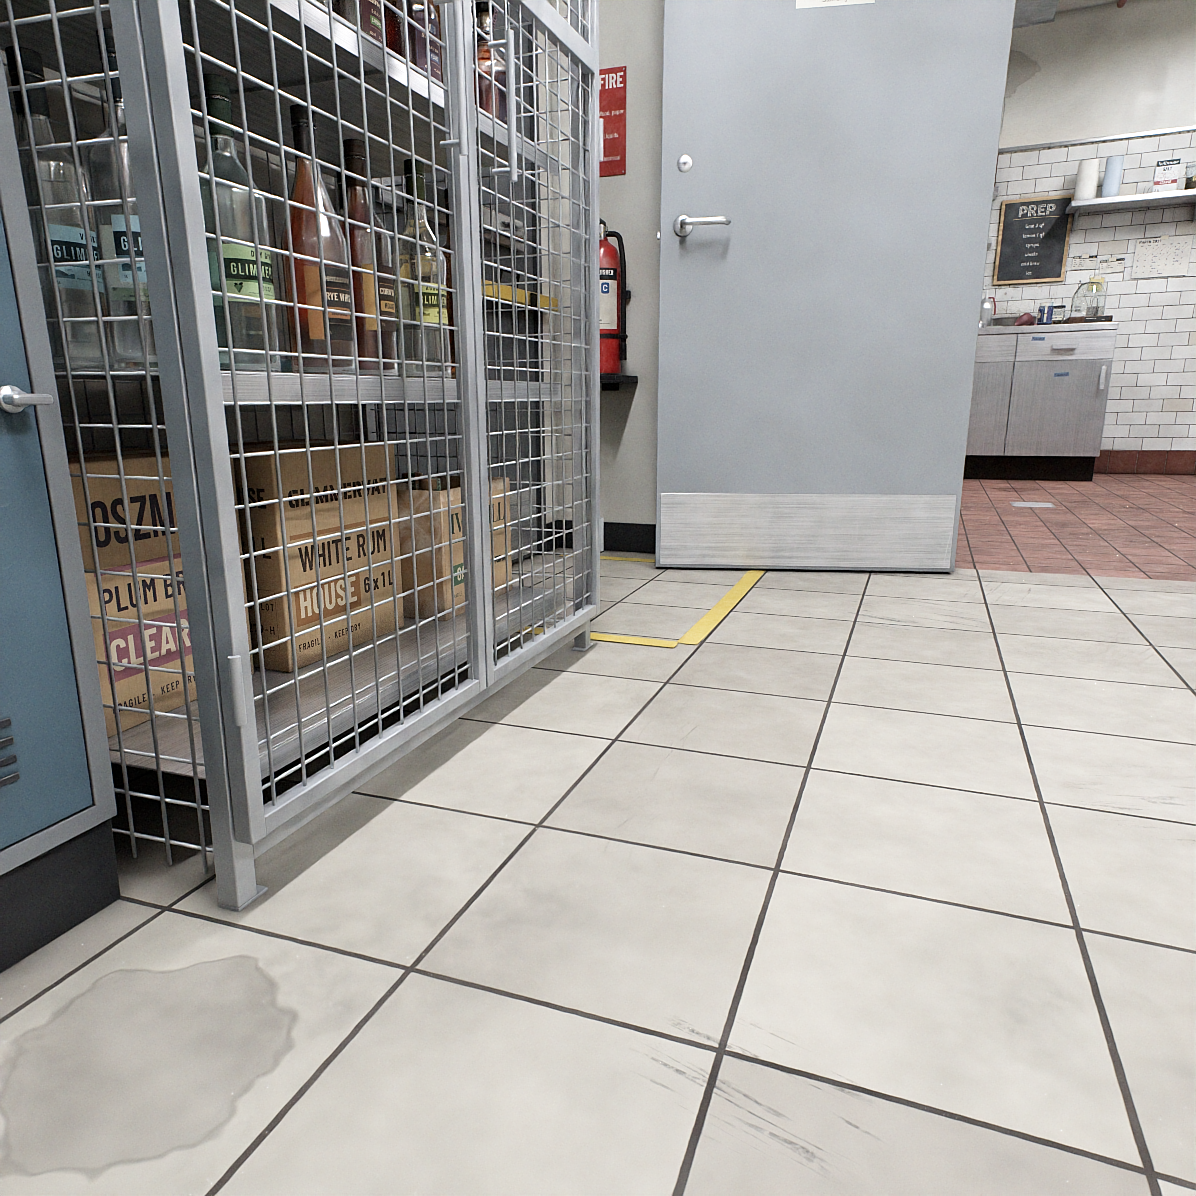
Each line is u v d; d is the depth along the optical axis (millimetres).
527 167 2690
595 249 1683
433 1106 678
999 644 1898
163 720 1122
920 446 2553
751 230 2476
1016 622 2078
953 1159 634
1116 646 1881
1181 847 1060
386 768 1283
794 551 2664
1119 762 1297
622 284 2750
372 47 1116
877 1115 669
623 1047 736
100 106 1336
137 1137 657
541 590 1852
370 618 1471
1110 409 5650
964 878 989
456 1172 623
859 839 1073
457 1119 666
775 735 1397
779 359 2545
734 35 2375
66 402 1313
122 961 856
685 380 2590
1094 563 2780
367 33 1192
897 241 2439
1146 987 814
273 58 867
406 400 1124
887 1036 749
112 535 1047
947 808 1153
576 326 1724
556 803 1169
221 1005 792
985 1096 688
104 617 926
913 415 2536
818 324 2511
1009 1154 638
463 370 1256
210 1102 687
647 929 894
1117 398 5625
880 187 2414
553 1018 770
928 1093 690
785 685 1637
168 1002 798
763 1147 641
